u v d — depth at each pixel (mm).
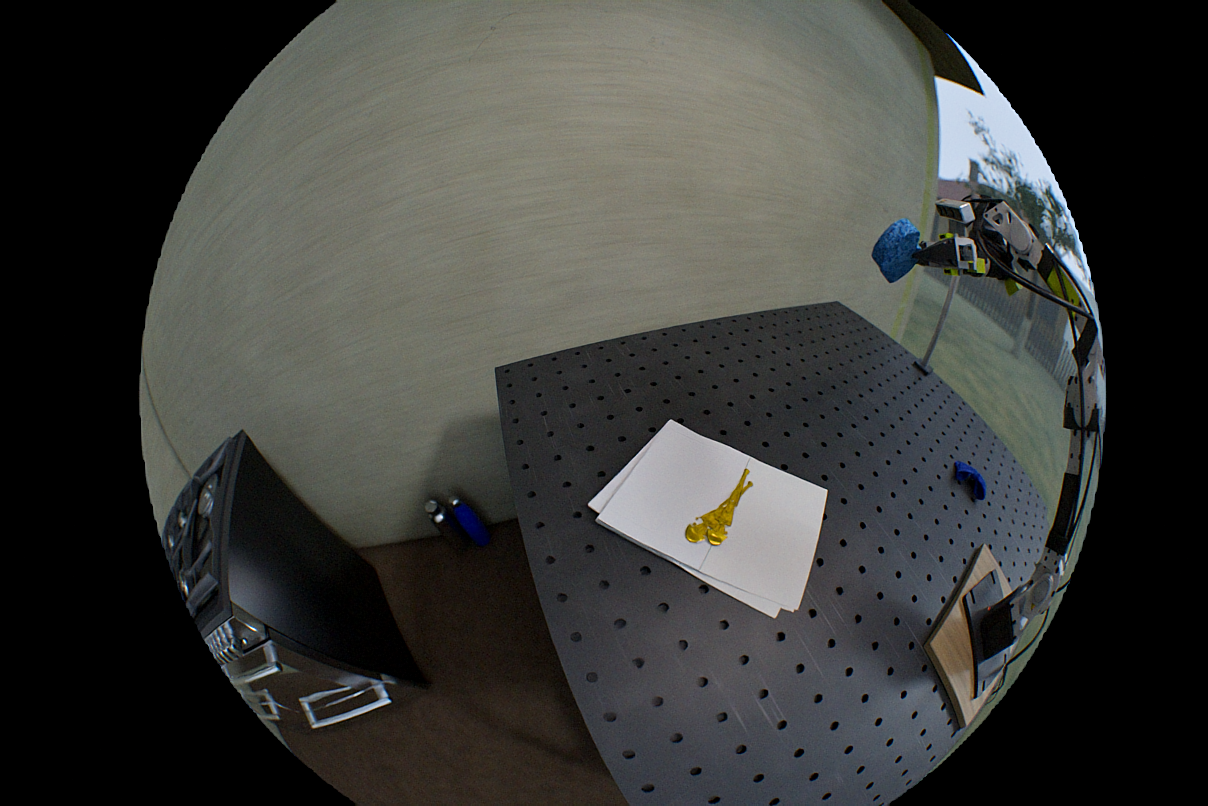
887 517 354
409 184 485
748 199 795
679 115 585
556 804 356
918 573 268
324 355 601
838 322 831
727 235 853
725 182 742
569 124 537
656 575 343
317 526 678
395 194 483
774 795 95
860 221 974
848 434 492
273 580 302
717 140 653
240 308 369
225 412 447
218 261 243
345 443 772
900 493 380
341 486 849
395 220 520
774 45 447
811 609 283
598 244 754
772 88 559
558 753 543
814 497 403
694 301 960
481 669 770
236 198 197
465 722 583
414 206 522
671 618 299
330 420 706
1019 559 169
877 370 643
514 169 566
